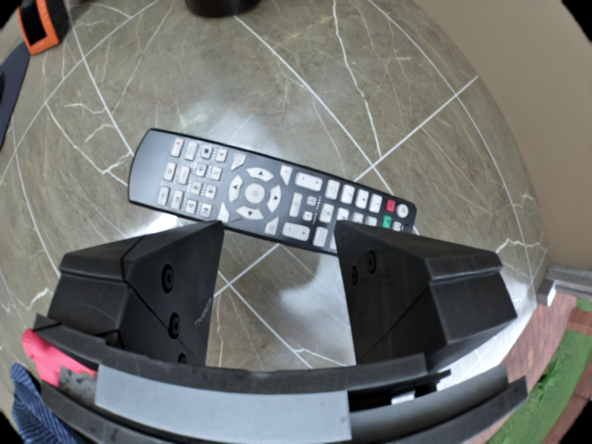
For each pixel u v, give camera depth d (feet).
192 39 0.527
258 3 0.544
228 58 0.543
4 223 0.437
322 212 0.518
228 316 0.562
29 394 0.346
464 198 0.638
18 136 0.437
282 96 0.564
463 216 0.638
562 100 0.334
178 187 0.470
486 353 0.688
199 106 0.539
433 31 0.621
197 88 0.537
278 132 0.565
